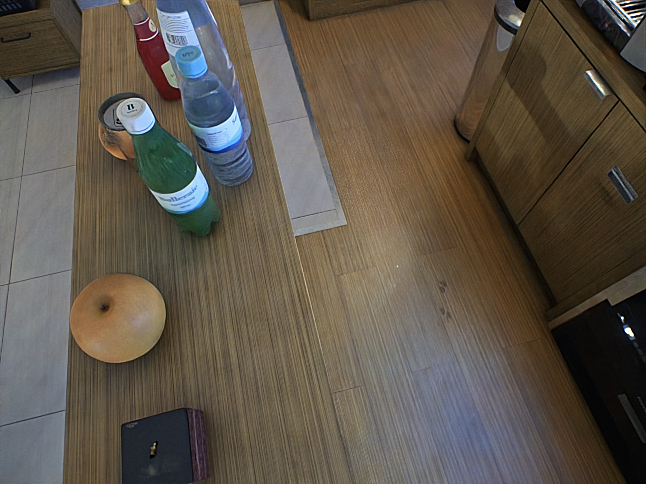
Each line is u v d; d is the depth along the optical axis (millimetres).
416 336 1669
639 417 1249
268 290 550
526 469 1444
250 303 542
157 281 561
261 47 2494
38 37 2145
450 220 1905
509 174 1707
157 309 483
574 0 1228
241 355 512
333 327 1698
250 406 485
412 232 1884
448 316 1701
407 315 1710
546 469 1442
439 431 1509
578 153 1295
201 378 501
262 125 682
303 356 509
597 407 1437
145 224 603
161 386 499
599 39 1148
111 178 643
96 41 794
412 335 1671
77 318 450
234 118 527
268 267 565
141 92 727
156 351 518
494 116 1717
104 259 580
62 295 1808
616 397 1328
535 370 1593
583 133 1255
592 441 1476
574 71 1233
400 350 1646
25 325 1751
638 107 1051
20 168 2138
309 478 449
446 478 1441
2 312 1782
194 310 541
